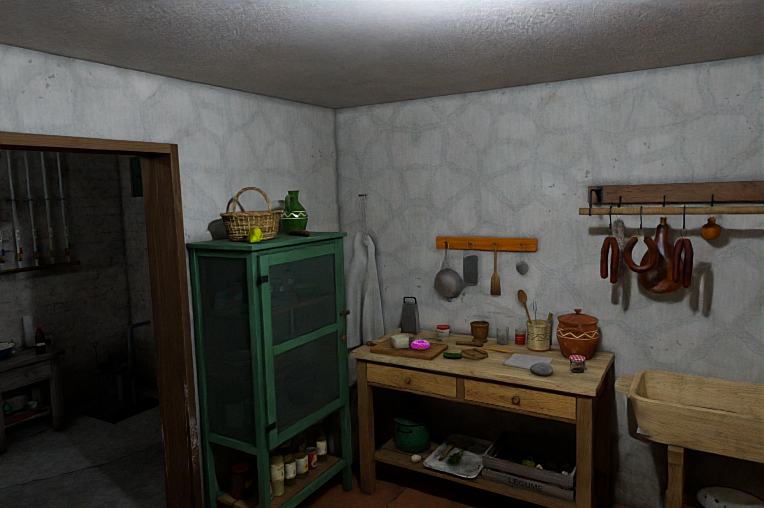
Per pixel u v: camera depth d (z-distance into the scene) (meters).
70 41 1.924
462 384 2.764
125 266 5.001
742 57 2.497
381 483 3.267
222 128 2.816
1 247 4.050
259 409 2.524
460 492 3.148
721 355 2.669
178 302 2.626
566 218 2.968
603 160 2.838
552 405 2.536
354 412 3.477
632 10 1.757
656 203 2.735
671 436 2.382
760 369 2.595
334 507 3.036
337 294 2.986
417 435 3.169
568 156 2.926
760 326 2.575
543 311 3.087
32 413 4.081
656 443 2.864
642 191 2.719
